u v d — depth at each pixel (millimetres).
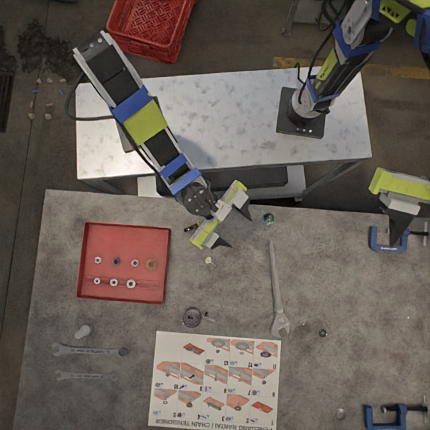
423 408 818
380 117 1813
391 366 847
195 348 854
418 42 371
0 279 1725
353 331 857
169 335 857
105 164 887
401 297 866
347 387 842
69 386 845
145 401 840
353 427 831
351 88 908
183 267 877
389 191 392
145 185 1553
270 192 1547
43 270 878
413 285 869
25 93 1838
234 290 870
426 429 830
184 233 887
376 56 1853
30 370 850
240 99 905
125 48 1848
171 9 1881
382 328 857
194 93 908
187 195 601
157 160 608
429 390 840
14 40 1873
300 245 882
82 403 840
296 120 856
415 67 1844
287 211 892
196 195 607
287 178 1451
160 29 1870
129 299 864
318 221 889
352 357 850
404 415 817
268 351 852
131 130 536
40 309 867
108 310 866
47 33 1877
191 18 1883
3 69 1854
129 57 1859
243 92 908
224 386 843
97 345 856
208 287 871
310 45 1862
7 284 1722
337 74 599
